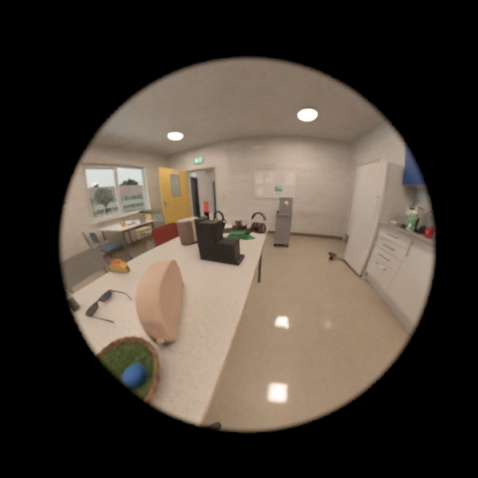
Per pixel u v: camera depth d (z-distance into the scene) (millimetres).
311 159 2604
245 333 915
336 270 1737
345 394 378
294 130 2196
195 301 377
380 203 1093
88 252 578
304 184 2898
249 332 923
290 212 2344
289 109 1487
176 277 362
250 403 432
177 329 273
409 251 718
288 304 1203
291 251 2455
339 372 522
